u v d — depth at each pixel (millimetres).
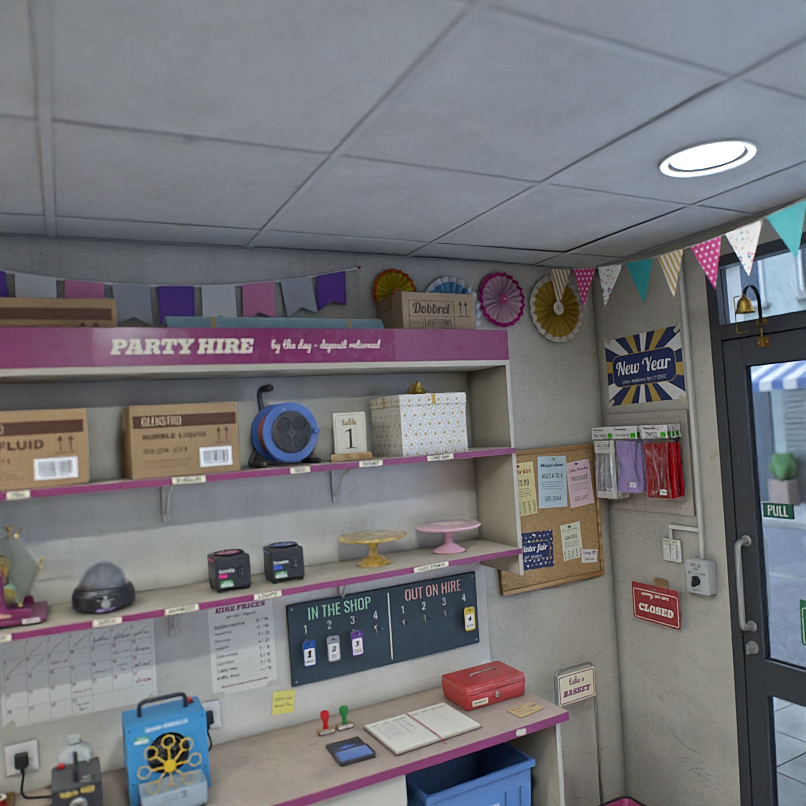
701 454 2476
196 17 990
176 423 1863
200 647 2091
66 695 1912
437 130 1446
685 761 2587
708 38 1131
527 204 1990
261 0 961
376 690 2350
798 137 1583
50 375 1740
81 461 1749
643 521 2742
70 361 1746
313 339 2054
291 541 2116
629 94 1330
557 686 2740
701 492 2480
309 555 2269
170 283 2140
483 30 1080
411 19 1033
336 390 2347
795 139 1594
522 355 2753
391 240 2278
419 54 1136
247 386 2207
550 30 1081
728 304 2410
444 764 2376
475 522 2357
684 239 2495
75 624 1695
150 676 2019
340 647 2287
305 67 1154
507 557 2412
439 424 2248
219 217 1925
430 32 1072
